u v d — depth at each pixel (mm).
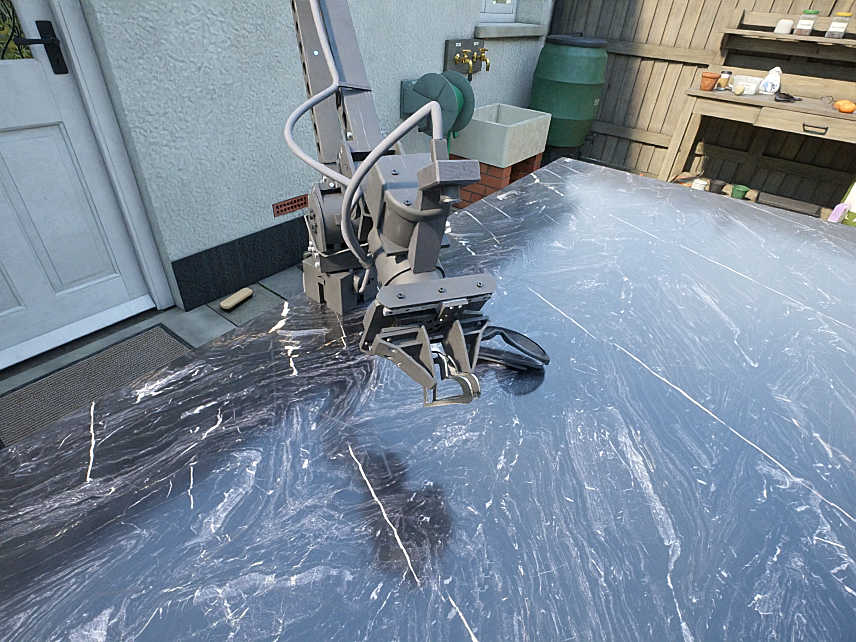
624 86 3605
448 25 2711
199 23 1671
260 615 375
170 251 1925
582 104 3324
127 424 523
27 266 1663
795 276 923
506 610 389
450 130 2582
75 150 1638
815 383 656
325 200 623
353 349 655
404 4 2387
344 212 379
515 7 3541
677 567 428
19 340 1735
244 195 2094
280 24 1910
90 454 488
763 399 622
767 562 437
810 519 477
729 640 381
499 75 3346
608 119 3773
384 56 2420
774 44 2882
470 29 2884
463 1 2731
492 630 376
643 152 3722
